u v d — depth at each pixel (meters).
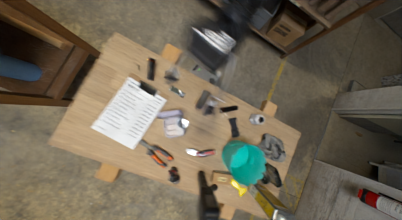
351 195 1.134
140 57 0.483
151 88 0.472
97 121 0.445
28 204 0.950
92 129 0.445
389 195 0.957
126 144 0.464
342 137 1.658
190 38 0.104
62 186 0.997
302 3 0.892
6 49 0.769
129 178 1.102
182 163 0.512
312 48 1.568
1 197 0.917
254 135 0.585
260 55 1.405
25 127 0.952
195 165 0.524
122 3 1.108
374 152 1.788
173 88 0.498
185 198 1.205
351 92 1.502
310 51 1.560
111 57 0.461
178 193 1.191
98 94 0.451
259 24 1.206
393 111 1.165
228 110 0.528
